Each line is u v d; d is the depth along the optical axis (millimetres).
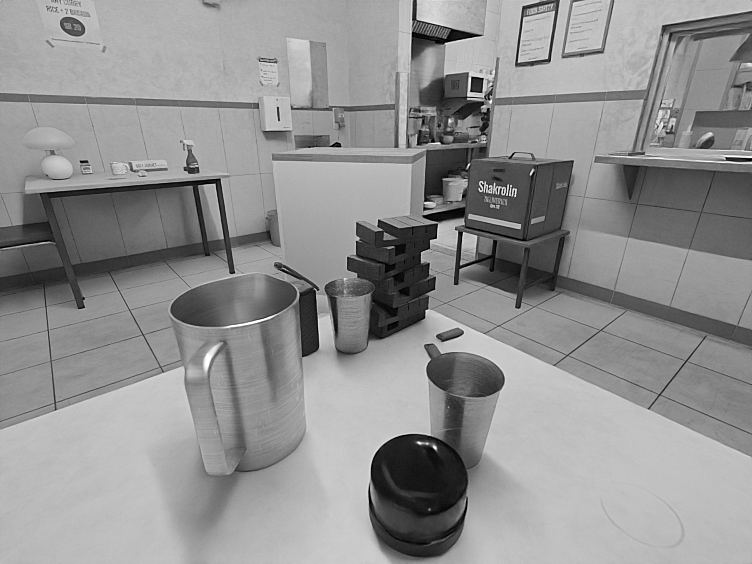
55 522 330
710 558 304
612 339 2074
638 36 2025
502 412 458
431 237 591
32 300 2522
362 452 402
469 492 358
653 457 396
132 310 2388
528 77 2510
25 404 1583
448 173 4973
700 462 390
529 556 305
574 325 2219
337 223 2121
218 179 2702
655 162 1861
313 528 326
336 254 2195
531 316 2323
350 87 3872
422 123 3918
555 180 2298
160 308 2415
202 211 3345
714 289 2046
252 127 3403
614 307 2441
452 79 4584
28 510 340
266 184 3642
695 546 312
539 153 2579
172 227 3229
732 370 1813
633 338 2085
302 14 3386
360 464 387
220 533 322
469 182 2463
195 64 2985
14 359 1887
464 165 5413
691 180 2006
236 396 340
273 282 416
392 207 2016
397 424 439
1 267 2618
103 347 1990
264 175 3603
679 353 1948
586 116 2307
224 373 329
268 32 3253
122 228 3001
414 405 469
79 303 2394
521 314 2348
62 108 2575
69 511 340
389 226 583
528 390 496
